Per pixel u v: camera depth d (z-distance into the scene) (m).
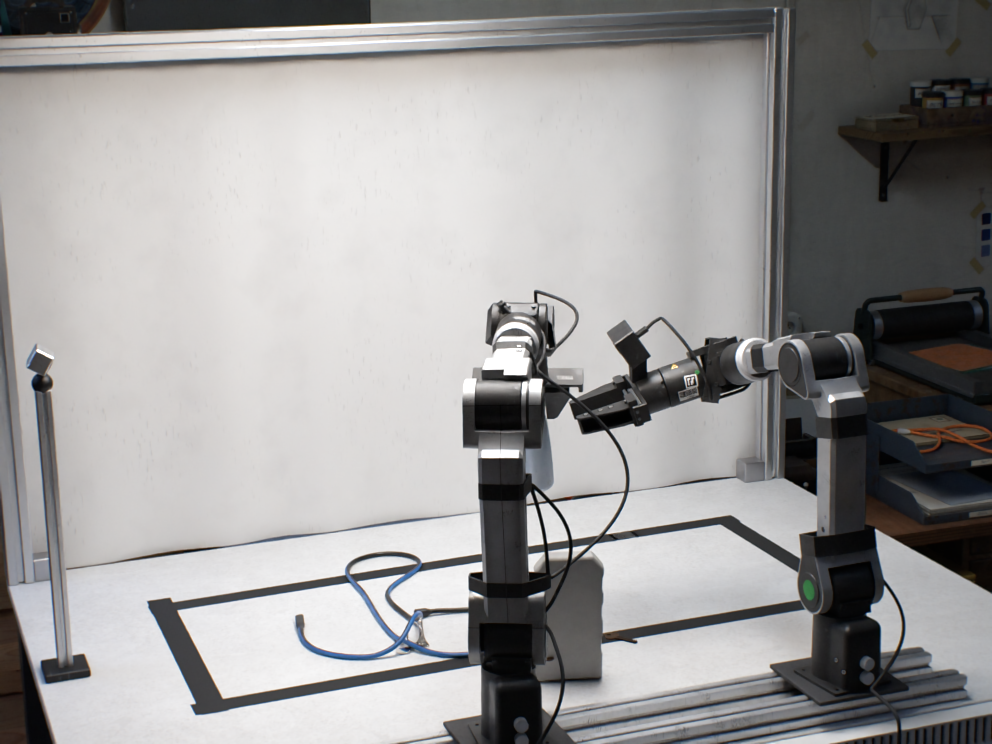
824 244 4.393
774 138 3.088
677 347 3.170
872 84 4.336
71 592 2.766
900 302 4.504
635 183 3.066
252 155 2.831
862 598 2.273
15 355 2.771
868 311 4.305
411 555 2.873
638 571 2.801
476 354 3.031
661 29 2.970
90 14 3.612
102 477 2.857
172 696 2.384
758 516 3.048
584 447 3.160
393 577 2.797
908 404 3.819
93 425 2.833
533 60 2.957
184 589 2.767
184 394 2.882
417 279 2.972
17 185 2.714
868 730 2.251
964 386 3.978
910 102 4.307
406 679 2.419
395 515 3.060
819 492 2.260
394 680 2.417
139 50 2.691
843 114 4.328
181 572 2.840
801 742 2.221
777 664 2.354
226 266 2.851
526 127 2.979
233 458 2.927
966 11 4.377
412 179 2.929
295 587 2.764
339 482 3.000
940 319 4.361
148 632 2.602
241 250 2.856
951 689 2.326
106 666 2.486
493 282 3.014
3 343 2.716
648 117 3.047
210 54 2.720
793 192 4.331
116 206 2.774
